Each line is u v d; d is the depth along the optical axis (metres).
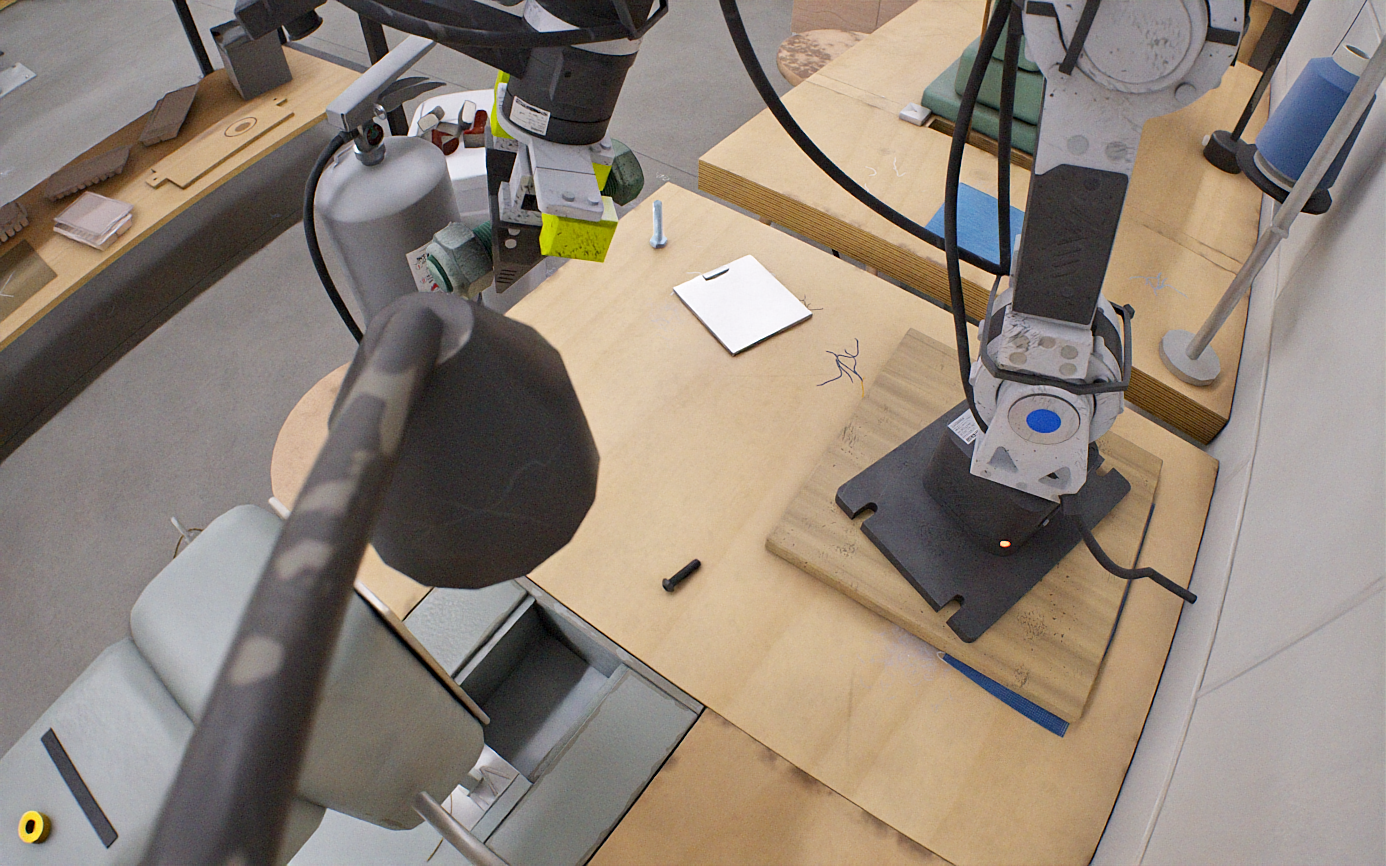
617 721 0.403
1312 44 0.750
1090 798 0.372
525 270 0.373
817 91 0.809
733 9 0.271
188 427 1.446
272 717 0.064
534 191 0.331
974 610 0.420
